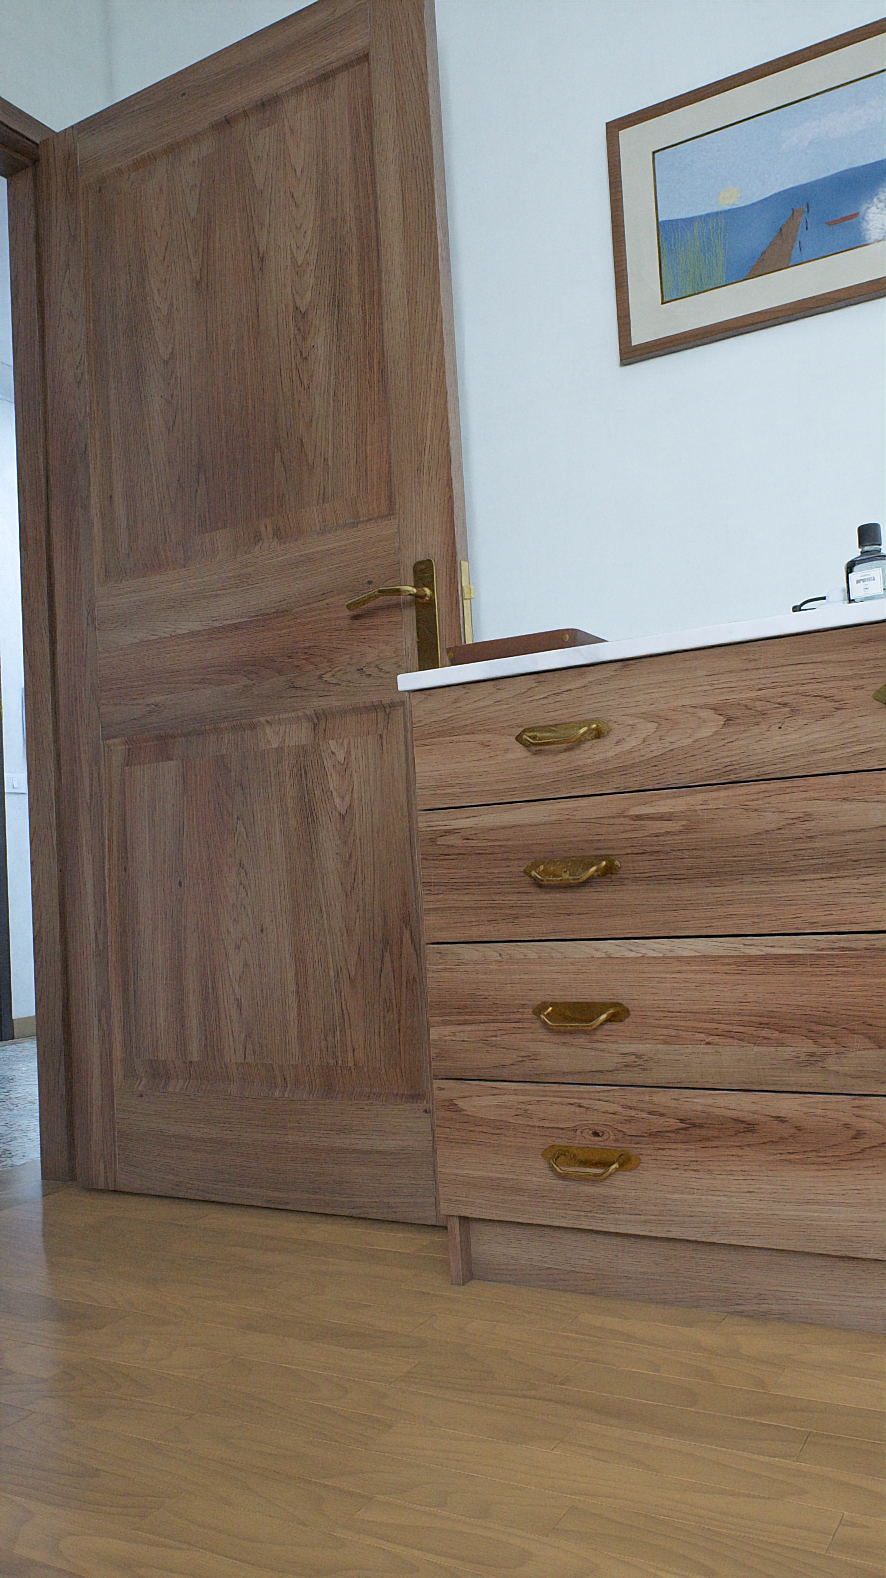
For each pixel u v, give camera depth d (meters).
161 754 2.282
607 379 2.100
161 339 2.311
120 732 2.328
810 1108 1.425
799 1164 1.430
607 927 1.561
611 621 2.082
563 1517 1.063
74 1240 2.007
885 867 1.392
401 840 2.010
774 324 1.948
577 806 1.587
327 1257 1.838
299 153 2.157
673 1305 1.553
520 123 2.202
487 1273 1.688
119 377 2.364
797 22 1.952
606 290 2.106
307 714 2.108
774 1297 1.489
